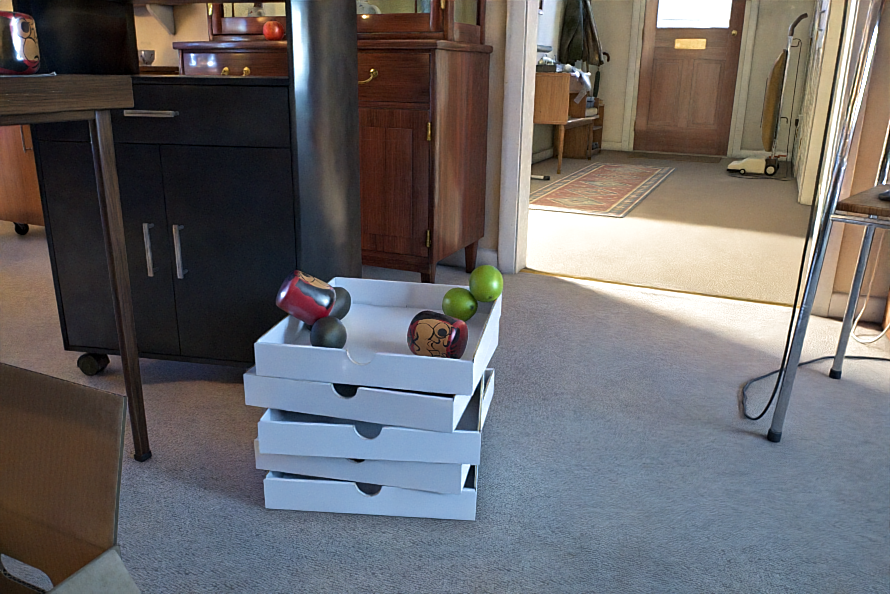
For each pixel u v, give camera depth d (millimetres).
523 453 1367
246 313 1514
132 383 1264
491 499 1218
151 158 1448
